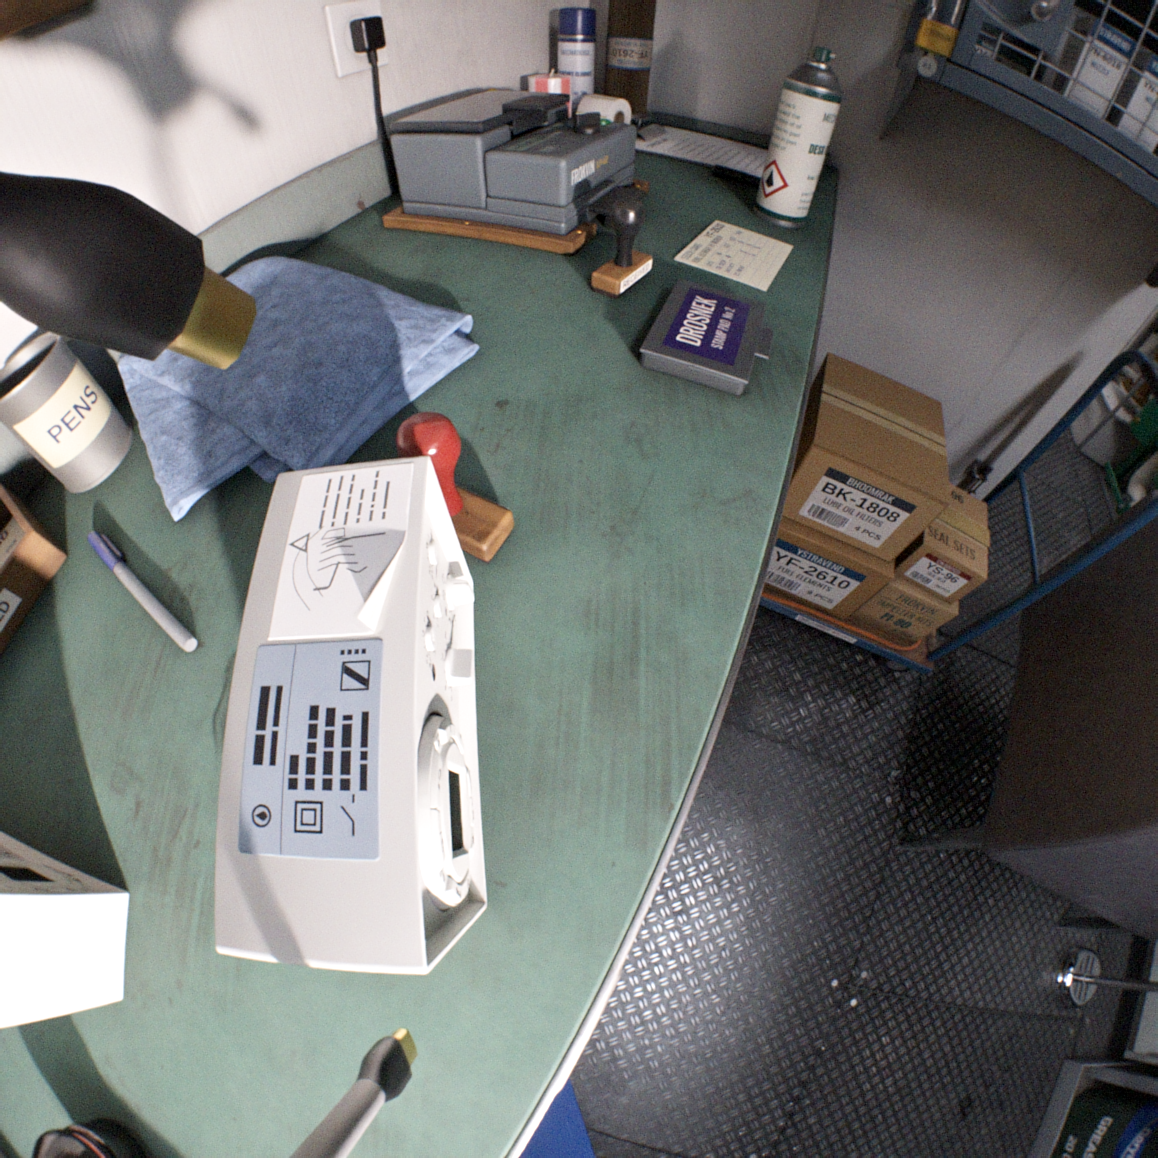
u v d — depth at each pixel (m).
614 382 0.305
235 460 0.252
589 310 0.348
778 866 0.915
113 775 0.171
